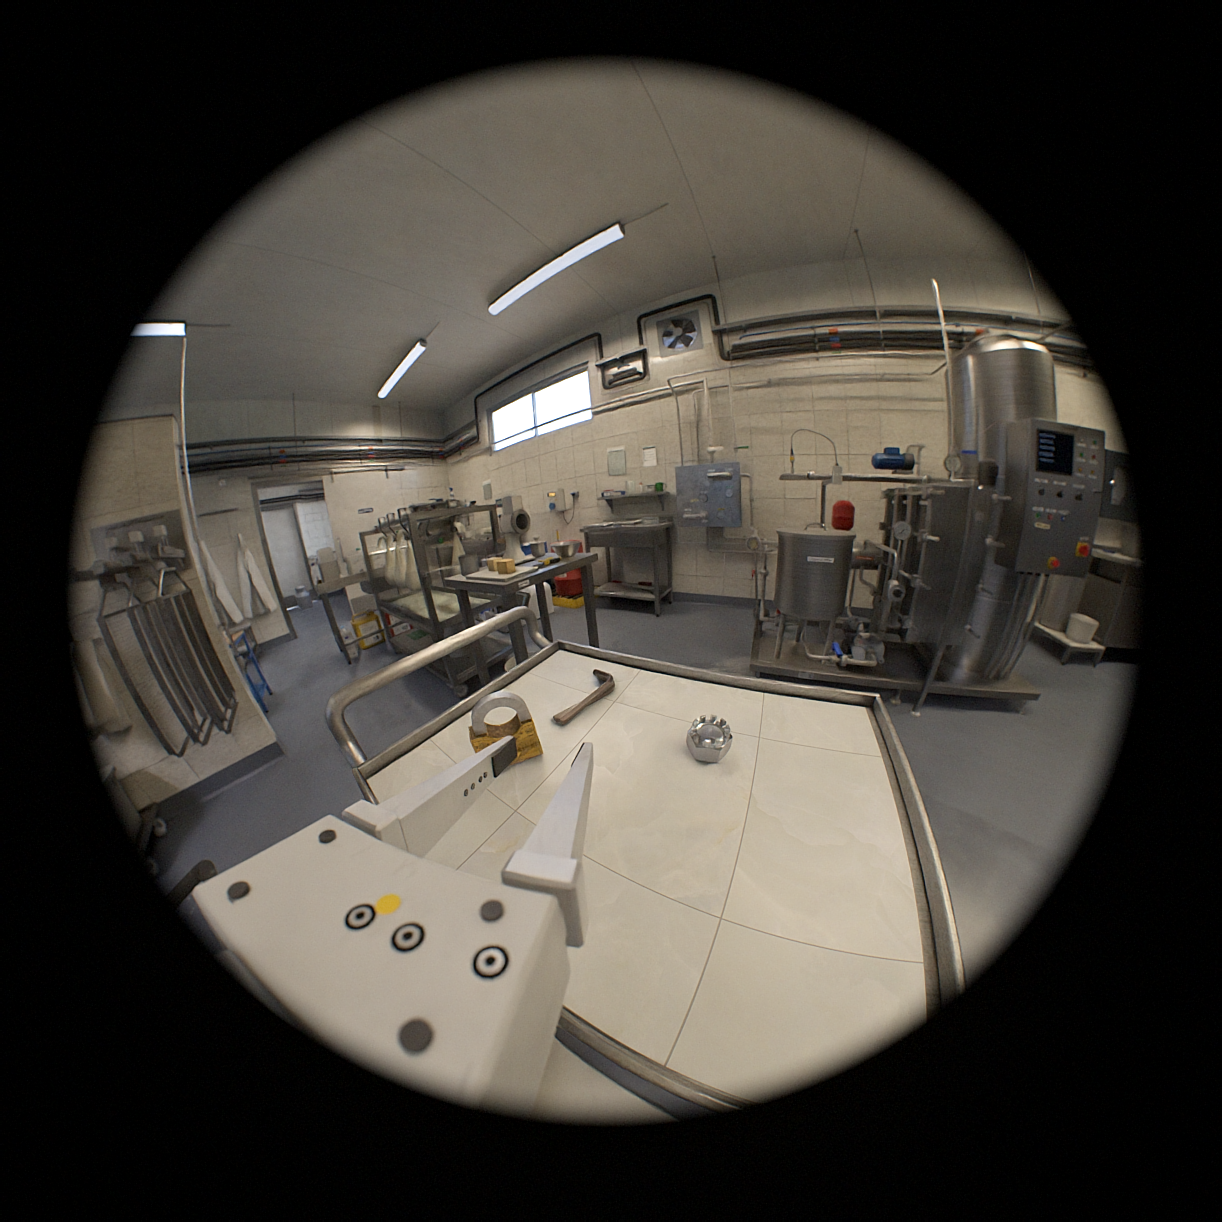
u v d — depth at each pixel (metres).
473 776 0.129
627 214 1.090
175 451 0.469
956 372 0.722
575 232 1.233
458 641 0.420
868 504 1.817
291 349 1.452
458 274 1.440
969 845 0.361
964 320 0.836
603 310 2.248
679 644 2.133
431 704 1.554
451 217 0.909
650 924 0.124
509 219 1.037
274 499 3.822
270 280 0.718
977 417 0.694
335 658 2.166
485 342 2.530
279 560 4.188
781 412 1.970
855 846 0.139
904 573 1.047
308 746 1.067
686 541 2.819
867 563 1.457
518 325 2.335
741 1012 0.061
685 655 1.964
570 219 1.111
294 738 1.101
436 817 0.095
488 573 1.058
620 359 2.443
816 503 2.062
